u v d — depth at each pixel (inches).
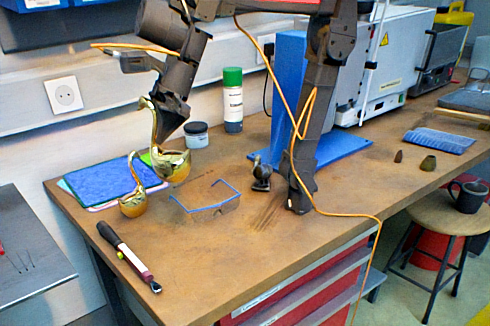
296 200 34.70
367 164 42.74
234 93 47.68
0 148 40.08
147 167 43.87
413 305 72.94
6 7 32.09
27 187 43.85
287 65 36.94
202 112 53.03
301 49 34.85
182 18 23.31
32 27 35.74
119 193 39.69
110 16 39.23
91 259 51.30
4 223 33.44
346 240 34.09
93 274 56.11
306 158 31.85
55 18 36.46
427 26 47.38
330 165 43.02
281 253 31.30
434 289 65.31
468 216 59.66
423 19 46.17
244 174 42.41
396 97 53.02
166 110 25.02
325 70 27.49
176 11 22.73
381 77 47.10
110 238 32.78
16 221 33.59
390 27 43.28
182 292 28.35
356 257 39.60
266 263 30.42
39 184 44.51
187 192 39.95
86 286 56.48
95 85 40.63
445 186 70.92
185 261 31.14
